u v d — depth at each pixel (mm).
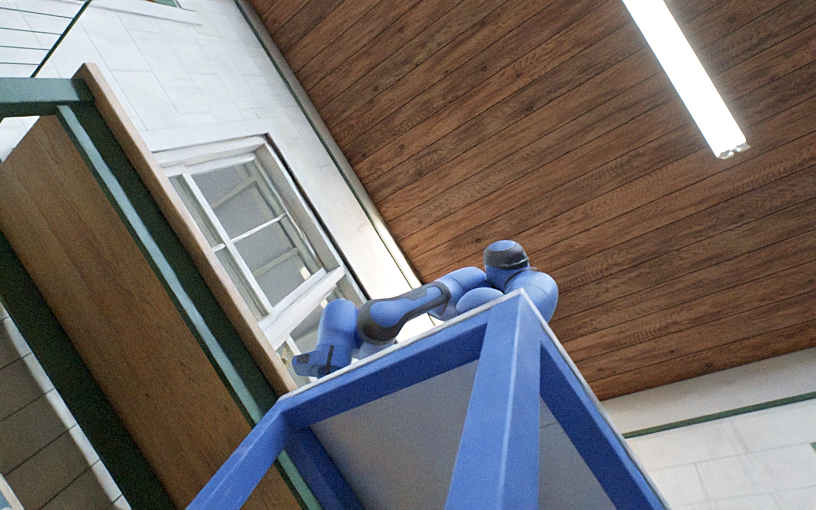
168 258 754
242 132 2085
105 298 913
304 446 612
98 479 1004
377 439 600
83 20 1651
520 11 2279
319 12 2685
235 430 863
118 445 971
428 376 505
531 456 291
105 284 902
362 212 2694
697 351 2359
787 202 2058
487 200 2583
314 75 2799
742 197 2119
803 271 2100
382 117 2699
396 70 2595
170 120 1760
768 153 2040
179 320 845
